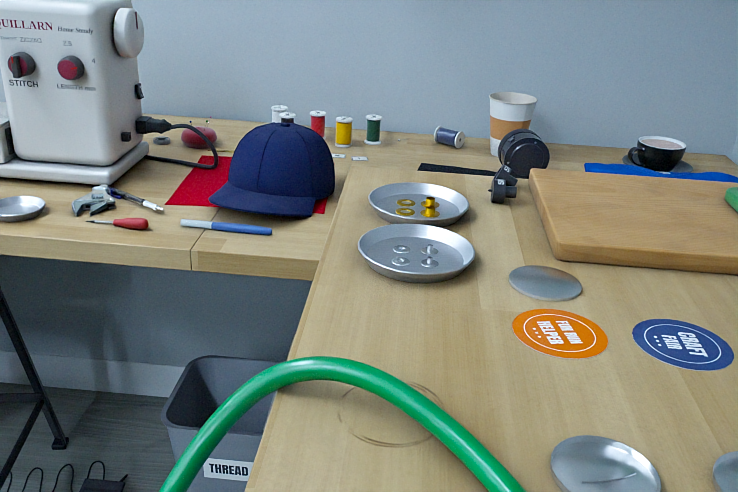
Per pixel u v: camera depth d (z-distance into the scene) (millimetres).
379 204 714
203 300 1741
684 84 1435
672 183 769
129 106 1165
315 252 960
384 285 566
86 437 1714
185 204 1085
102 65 1060
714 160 1427
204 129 1334
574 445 403
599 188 743
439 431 388
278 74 1495
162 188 1143
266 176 1059
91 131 1095
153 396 1866
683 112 1458
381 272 581
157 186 1150
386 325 512
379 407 427
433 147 1416
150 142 1353
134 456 1664
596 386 458
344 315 522
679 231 650
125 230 993
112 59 1087
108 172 1115
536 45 1427
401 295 553
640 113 1466
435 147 1416
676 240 631
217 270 959
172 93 1531
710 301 570
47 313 1796
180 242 967
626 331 521
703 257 610
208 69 1503
